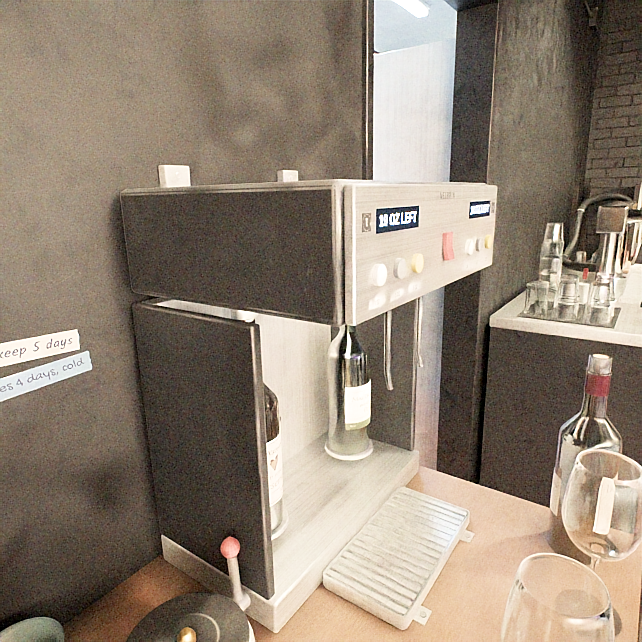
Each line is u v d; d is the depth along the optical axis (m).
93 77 0.534
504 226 2.032
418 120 1.915
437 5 3.324
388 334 0.571
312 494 0.765
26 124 0.485
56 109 0.507
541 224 2.663
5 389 0.500
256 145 0.757
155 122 0.605
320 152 0.898
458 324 1.900
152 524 0.684
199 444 0.575
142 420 0.647
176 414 0.590
